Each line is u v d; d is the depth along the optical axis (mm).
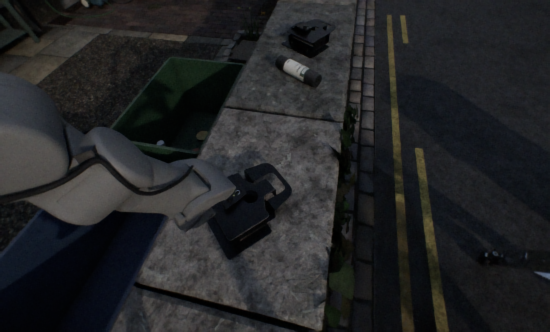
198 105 1488
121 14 3551
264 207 601
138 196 264
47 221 803
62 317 908
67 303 917
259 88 952
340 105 877
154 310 530
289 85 957
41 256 804
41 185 179
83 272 960
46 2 3362
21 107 165
